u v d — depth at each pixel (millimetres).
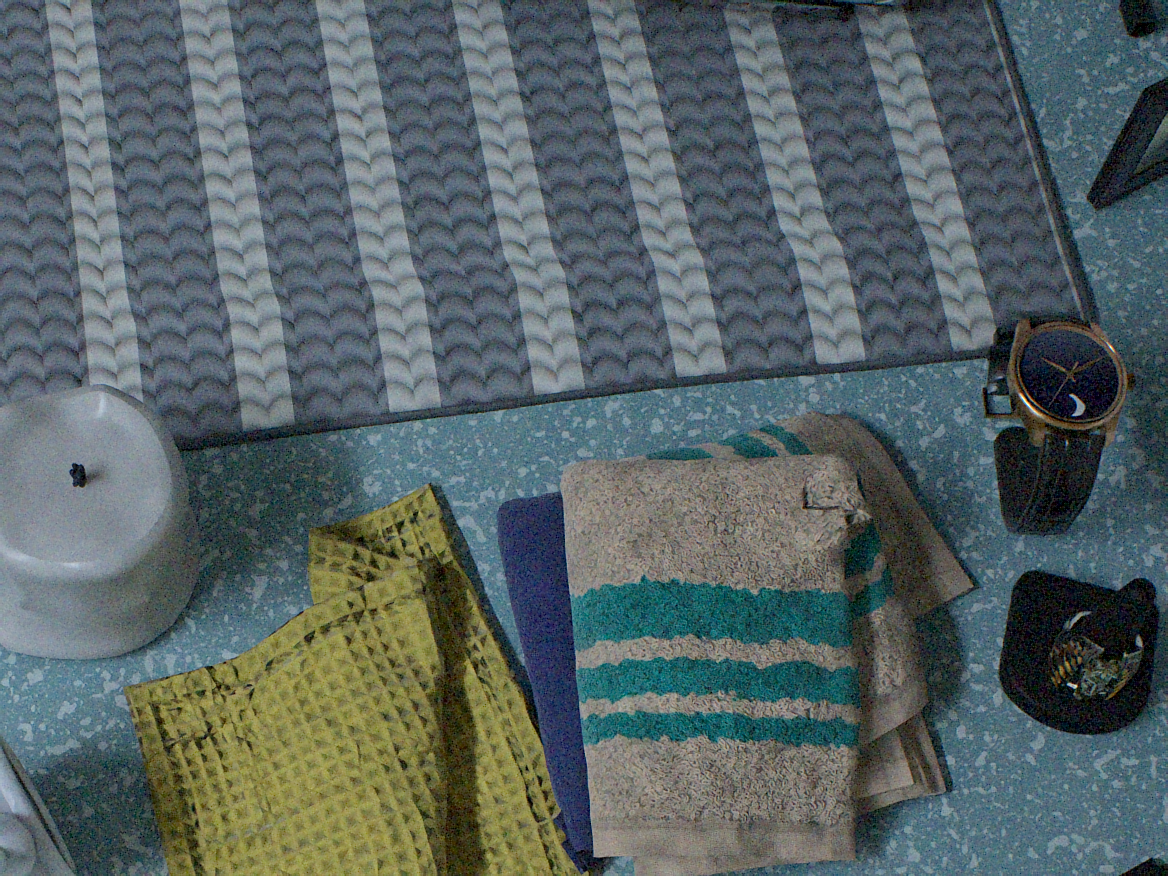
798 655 735
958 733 776
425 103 849
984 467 808
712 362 817
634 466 747
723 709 730
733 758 730
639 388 813
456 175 839
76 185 835
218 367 811
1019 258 832
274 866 748
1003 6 874
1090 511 804
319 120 846
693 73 856
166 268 825
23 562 717
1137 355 824
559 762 757
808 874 759
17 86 849
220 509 798
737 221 835
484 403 809
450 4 864
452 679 776
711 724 729
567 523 755
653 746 730
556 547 774
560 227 833
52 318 816
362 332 817
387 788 742
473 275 826
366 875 734
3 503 720
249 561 792
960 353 820
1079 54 867
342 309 820
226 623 784
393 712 752
